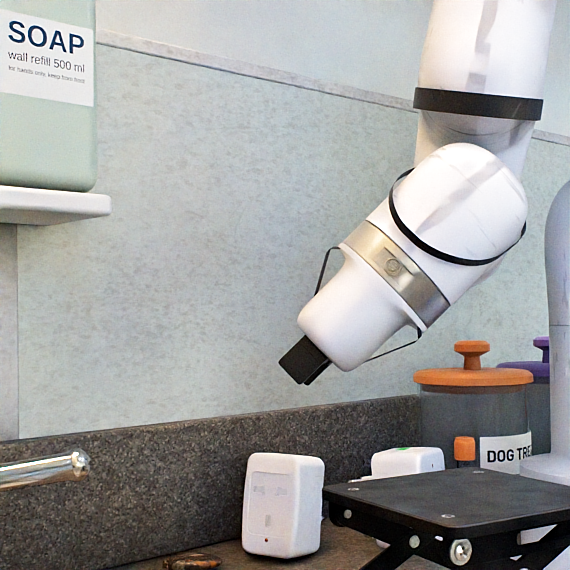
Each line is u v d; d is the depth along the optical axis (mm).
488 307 1024
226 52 772
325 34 854
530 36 556
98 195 587
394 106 917
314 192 839
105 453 662
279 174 810
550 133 1118
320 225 844
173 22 735
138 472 681
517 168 626
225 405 762
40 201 558
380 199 902
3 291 628
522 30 553
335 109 860
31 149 558
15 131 551
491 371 796
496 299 1035
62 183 575
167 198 726
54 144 568
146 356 710
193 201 744
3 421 627
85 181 584
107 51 691
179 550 706
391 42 920
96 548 655
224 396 762
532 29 557
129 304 700
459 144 559
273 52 809
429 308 551
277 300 805
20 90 553
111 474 665
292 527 664
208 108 756
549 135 1117
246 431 754
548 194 1115
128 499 674
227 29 773
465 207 539
